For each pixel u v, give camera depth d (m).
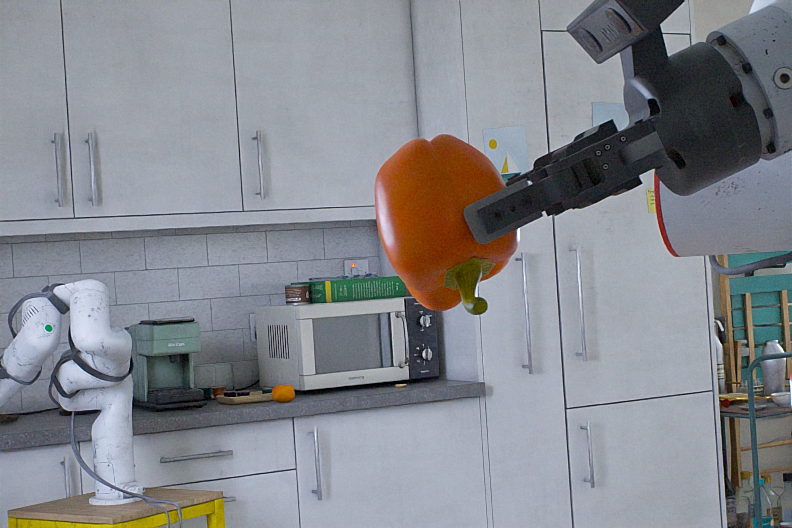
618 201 4.586
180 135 4.189
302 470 4.050
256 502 3.982
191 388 4.105
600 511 4.516
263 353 4.466
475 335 4.327
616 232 4.579
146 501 3.395
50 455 3.722
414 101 4.553
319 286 4.394
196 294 4.527
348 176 4.437
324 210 4.400
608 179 0.748
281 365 4.353
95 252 4.381
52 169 4.012
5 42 3.963
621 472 4.558
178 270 4.502
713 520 4.723
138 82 4.136
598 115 4.558
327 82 4.414
